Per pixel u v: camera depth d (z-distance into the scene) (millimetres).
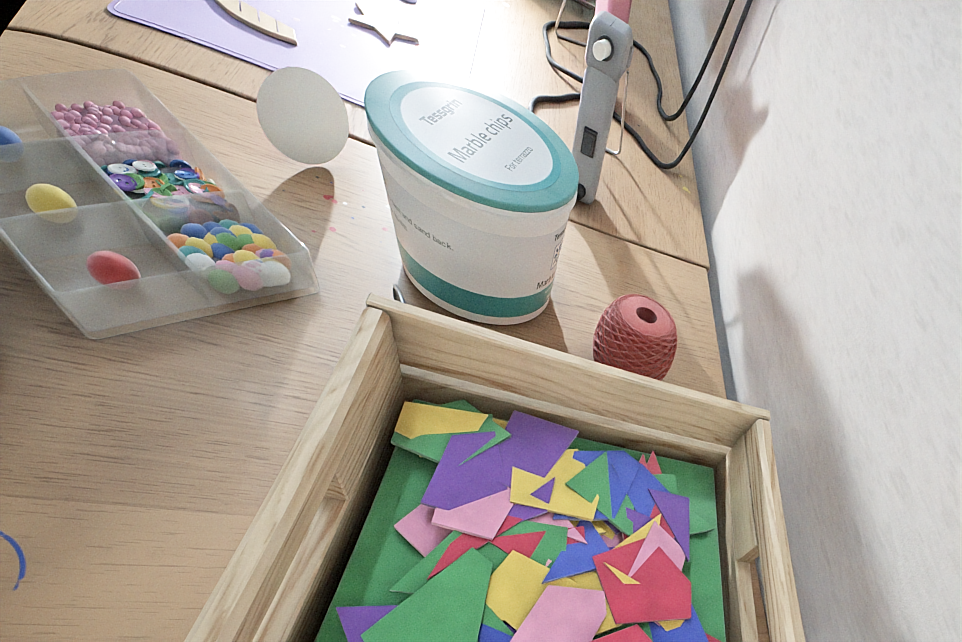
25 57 400
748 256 555
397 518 269
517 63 682
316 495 218
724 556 347
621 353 405
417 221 363
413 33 616
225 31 495
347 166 468
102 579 259
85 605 252
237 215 388
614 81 498
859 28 419
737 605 315
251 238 369
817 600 362
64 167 365
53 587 251
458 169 340
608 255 554
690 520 336
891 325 331
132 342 322
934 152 322
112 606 255
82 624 248
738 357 543
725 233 629
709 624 305
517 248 376
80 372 303
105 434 291
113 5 459
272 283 365
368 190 463
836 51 446
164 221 356
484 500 280
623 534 304
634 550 298
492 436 301
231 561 188
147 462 291
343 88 518
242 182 415
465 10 692
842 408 364
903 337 319
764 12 606
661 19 966
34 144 366
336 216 433
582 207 580
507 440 306
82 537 265
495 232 360
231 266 355
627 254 569
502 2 750
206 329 342
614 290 527
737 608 314
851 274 378
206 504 290
